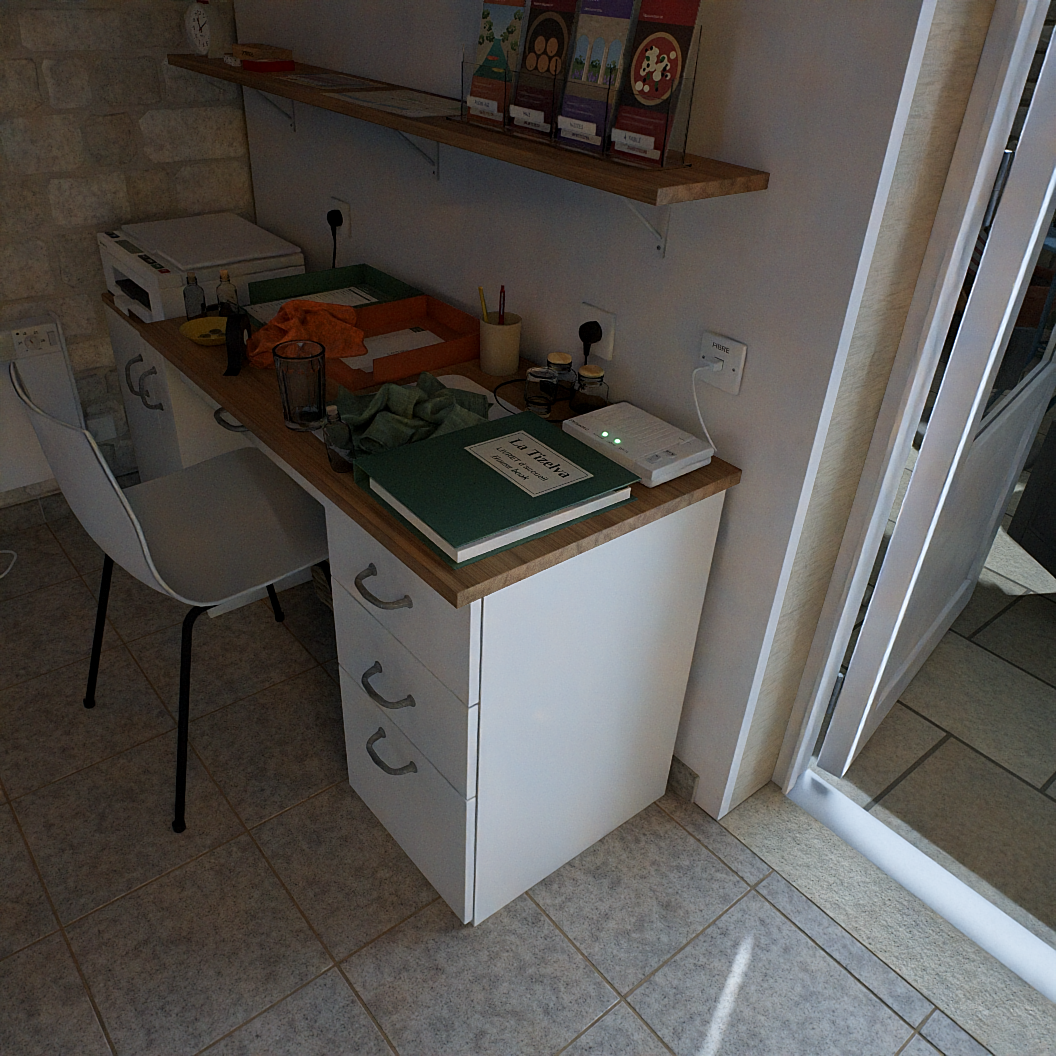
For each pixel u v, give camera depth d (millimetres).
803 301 1221
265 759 1808
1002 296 1271
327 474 1303
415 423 1409
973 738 1964
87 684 1875
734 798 1742
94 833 1635
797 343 1250
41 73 2025
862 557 1485
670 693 1597
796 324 1241
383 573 1297
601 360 1576
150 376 2171
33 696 1920
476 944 1493
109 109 2148
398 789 1535
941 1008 1437
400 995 1412
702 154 1272
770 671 1565
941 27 1023
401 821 1575
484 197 1684
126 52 2116
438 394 1486
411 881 1589
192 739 1842
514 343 1616
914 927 1560
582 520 1230
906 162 1105
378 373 1566
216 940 1473
